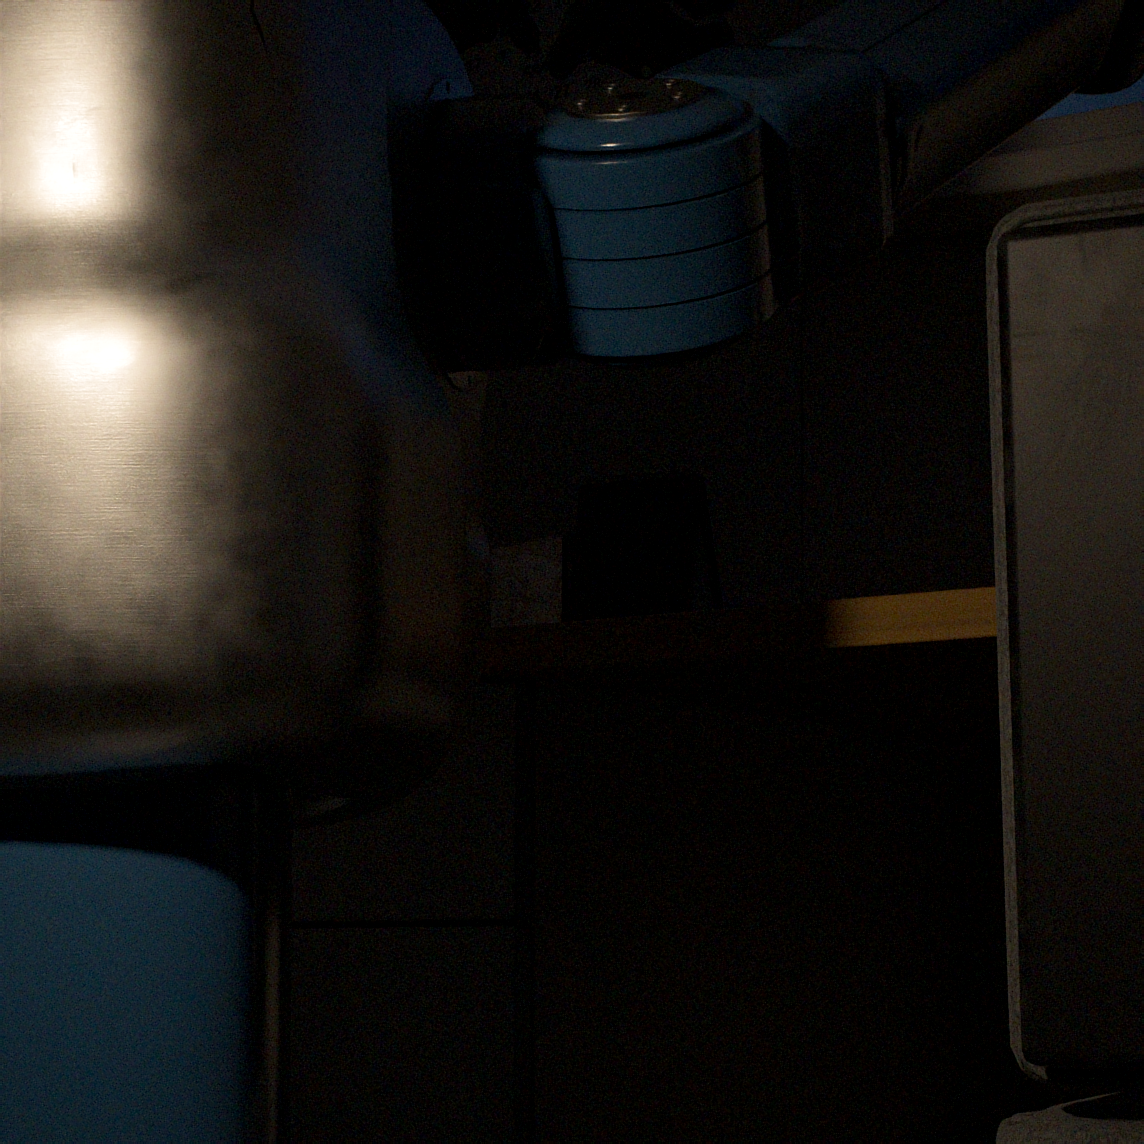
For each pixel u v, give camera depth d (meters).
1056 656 1.386
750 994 2.024
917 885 2.232
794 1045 2.072
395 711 1.182
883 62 1.479
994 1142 2.265
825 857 2.116
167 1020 1.174
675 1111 1.941
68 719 1.122
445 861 1.833
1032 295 1.385
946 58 1.498
